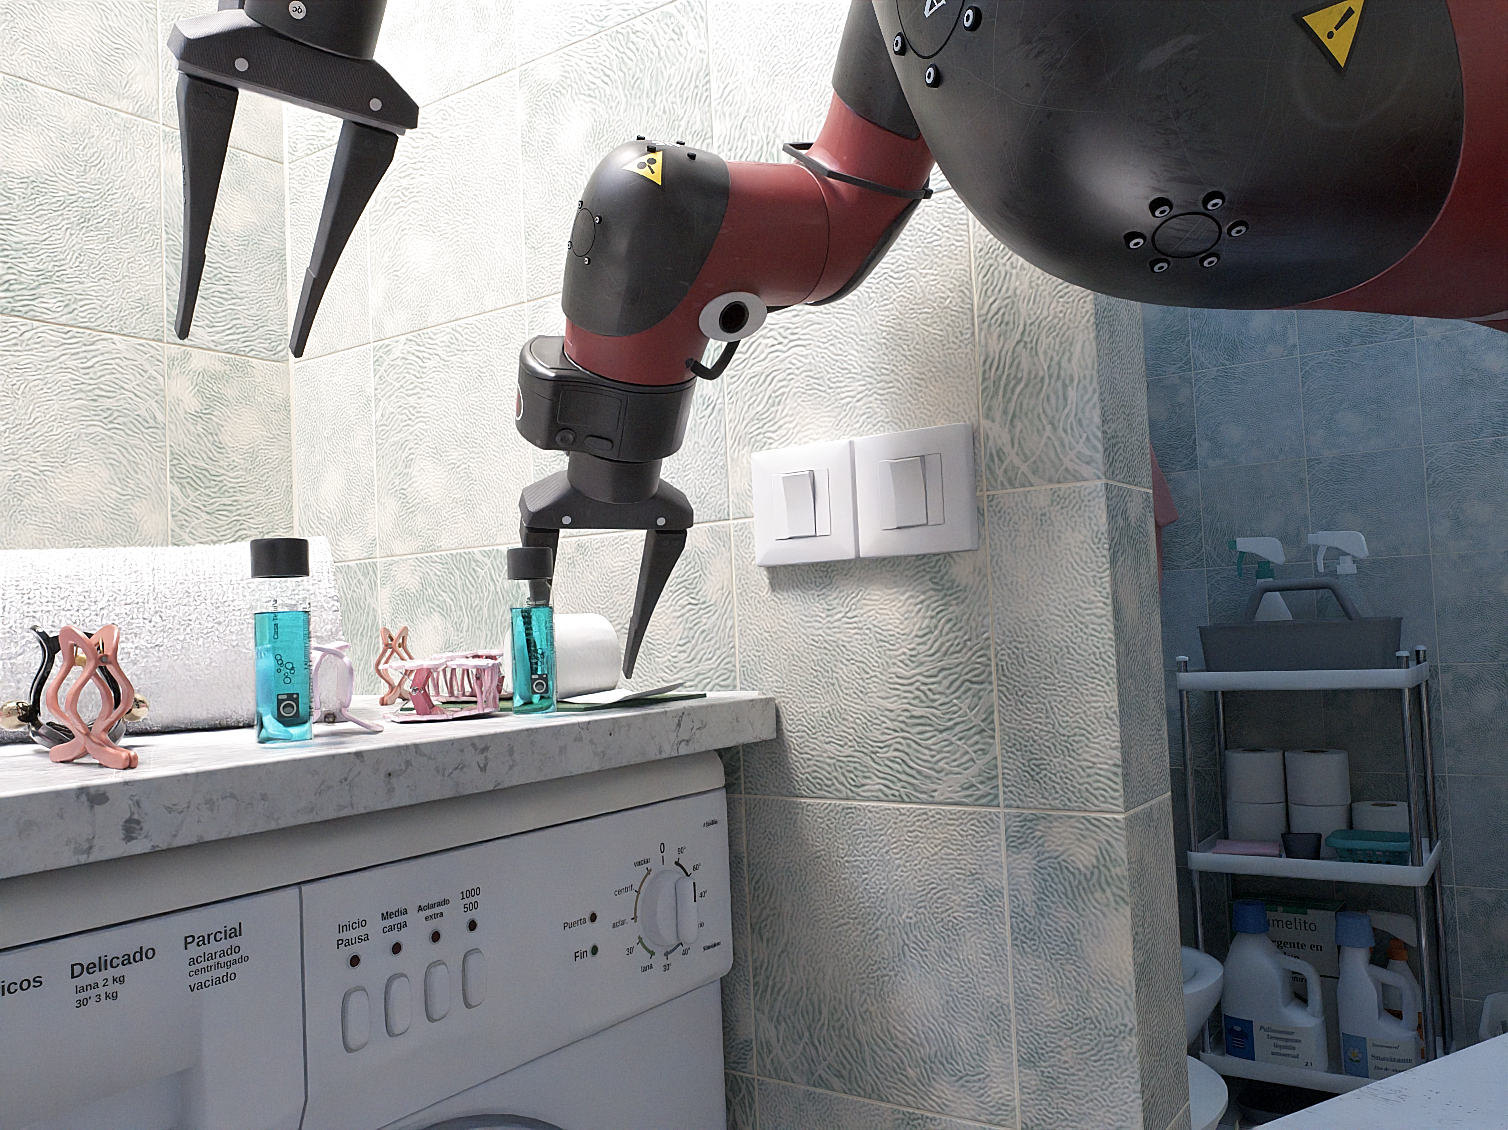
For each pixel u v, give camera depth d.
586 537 0.993
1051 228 0.284
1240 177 0.259
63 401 1.036
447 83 1.097
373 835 0.626
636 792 0.797
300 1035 0.583
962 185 0.302
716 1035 0.872
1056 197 0.275
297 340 0.645
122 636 0.734
